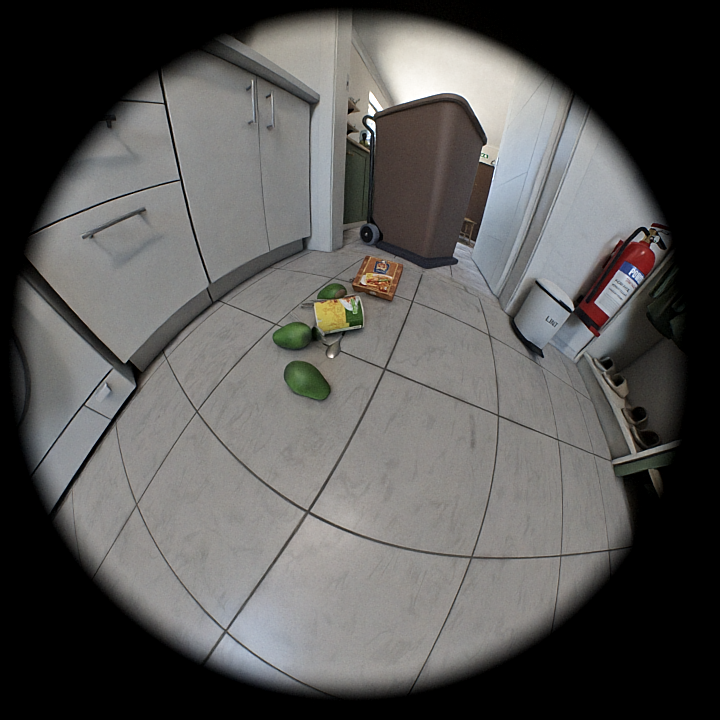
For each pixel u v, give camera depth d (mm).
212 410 263
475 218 2514
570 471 129
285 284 577
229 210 340
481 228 947
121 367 195
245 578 75
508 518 126
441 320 475
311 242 837
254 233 489
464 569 86
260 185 371
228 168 231
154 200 121
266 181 377
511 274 526
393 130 341
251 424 260
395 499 193
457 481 201
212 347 370
